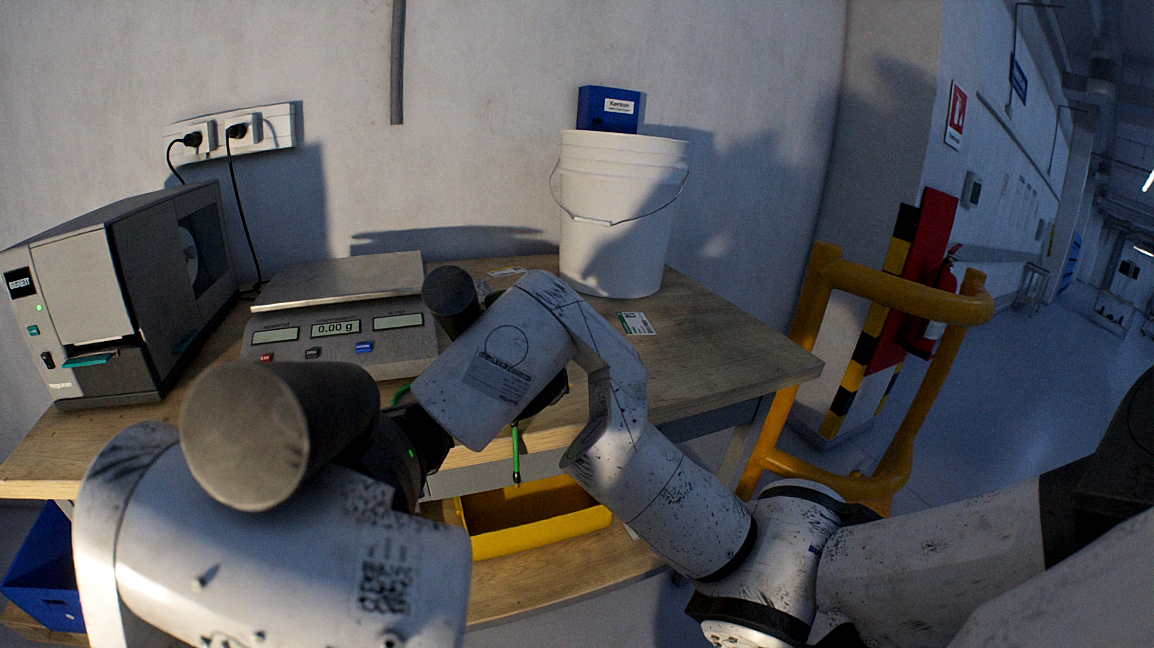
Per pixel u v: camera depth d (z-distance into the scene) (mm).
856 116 1336
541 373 256
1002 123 2103
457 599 89
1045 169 3247
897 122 1174
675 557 245
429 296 247
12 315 551
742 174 1384
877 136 1272
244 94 728
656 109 1158
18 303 264
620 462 242
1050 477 110
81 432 343
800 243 1663
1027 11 1737
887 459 1334
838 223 1536
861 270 871
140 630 58
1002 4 1555
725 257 1528
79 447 319
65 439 318
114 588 52
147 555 58
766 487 291
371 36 794
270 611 68
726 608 216
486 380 238
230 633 62
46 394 692
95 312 346
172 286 503
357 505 106
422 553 97
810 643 177
